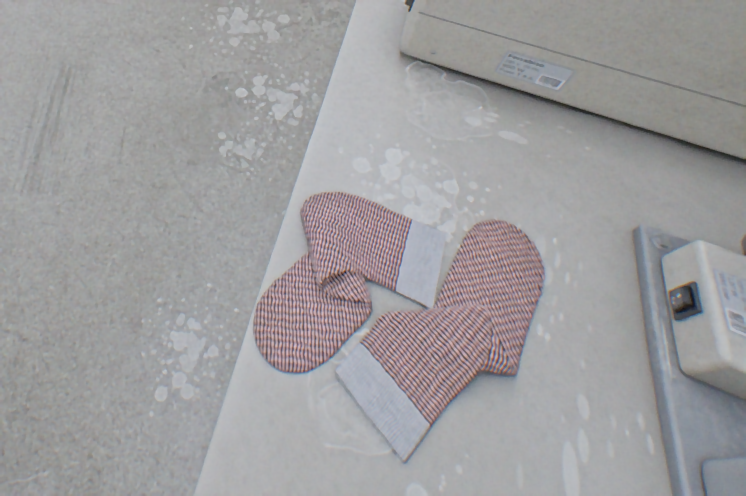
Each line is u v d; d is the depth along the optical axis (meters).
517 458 0.441
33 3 1.983
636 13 0.524
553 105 0.663
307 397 0.465
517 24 0.588
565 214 0.573
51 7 1.970
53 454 1.127
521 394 0.468
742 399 0.457
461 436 0.449
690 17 0.505
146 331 1.275
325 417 0.456
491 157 0.616
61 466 1.115
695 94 0.562
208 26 1.913
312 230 0.542
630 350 0.492
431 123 0.646
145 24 1.918
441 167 0.608
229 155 1.581
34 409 1.176
